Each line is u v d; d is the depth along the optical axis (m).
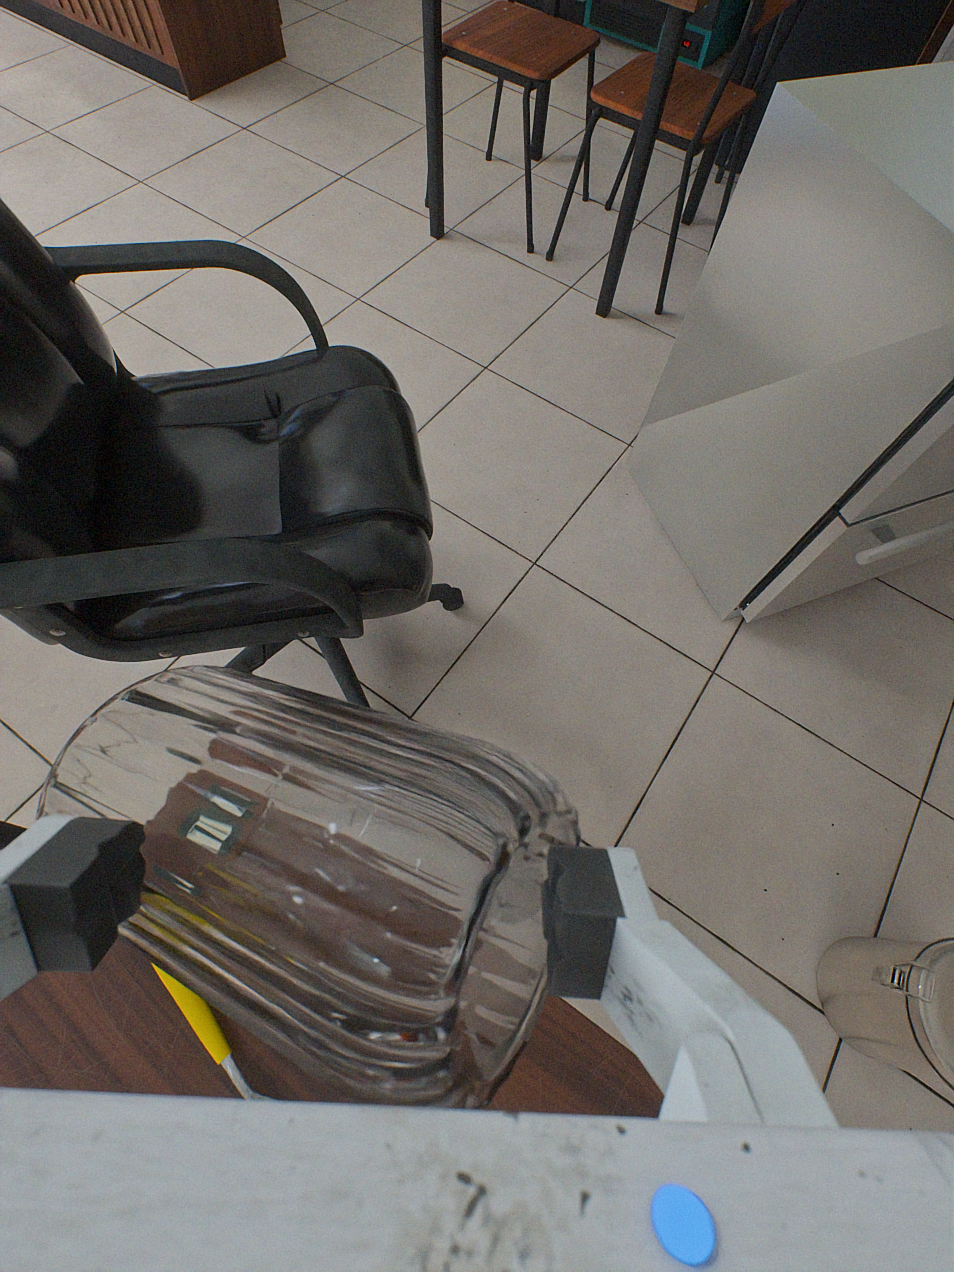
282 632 0.795
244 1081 0.351
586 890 0.086
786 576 1.125
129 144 2.129
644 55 1.692
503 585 1.403
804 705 1.314
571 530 1.488
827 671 1.355
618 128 2.404
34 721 1.190
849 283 0.824
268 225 1.969
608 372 1.755
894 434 0.831
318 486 0.832
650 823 1.178
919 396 0.782
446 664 1.303
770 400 1.025
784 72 1.931
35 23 2.485
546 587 1.408
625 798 1.197
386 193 2.095
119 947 0.386
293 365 0.917
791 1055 0.063
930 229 0.708
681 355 1.210
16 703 1.204
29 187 1.978
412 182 2.136
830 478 0.957
